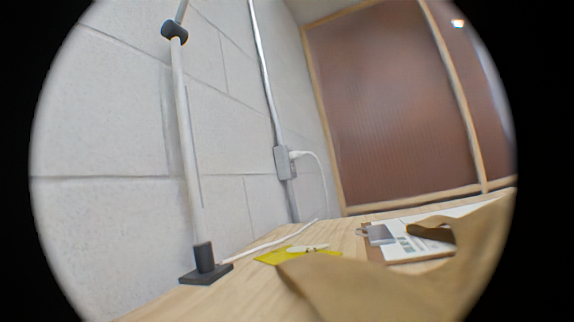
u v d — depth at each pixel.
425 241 0.252
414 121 1.661
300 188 0.907
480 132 1.450
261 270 0.290
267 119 0.734
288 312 0.176
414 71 1.657
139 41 0.311
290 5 1.678
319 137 1.619
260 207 0.556
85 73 0.227
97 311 0.186
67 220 0.186
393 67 1.726
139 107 0.294
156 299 0.240
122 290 0.219
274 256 0.335
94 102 0.235
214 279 0.273
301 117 1.213
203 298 0.230
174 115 0.355
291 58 1.331
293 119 1.046
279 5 1.411
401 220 0.381
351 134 1.869
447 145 1.557
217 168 0.430
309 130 1.337
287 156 0.698
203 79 0.450
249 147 0.572
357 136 1.848
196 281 0.269
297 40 1.732
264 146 0.663
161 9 0.366
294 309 0.179
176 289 0.266
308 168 1.107
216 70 0.504
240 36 0.677
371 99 1.802
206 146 0.414
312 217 0.978
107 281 0.207
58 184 0.185
